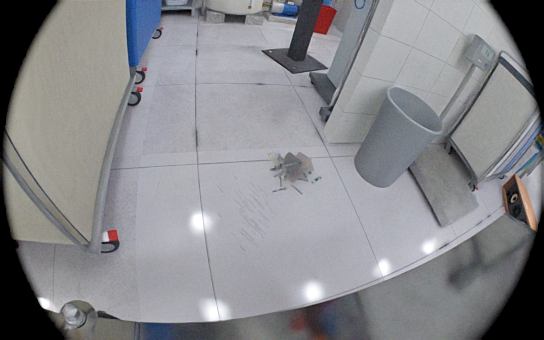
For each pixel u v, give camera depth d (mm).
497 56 849
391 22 709
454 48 837
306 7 1407
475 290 123
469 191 1123
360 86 944
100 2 454
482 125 1095
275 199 918
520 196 1095
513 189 1258
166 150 952
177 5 2039
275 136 1142
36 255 495
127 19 834
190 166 929
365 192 1038
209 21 2039
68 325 88
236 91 1318
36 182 277
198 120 1105
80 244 450
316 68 1721
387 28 730
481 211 1159
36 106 266
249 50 1724
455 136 1328
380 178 1025
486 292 117
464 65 938
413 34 761
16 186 256
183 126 1060
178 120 1078
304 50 1679
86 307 112
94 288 531
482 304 106
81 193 481
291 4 2348
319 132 1235
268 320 123
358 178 1085
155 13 1300
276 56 1712
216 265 707
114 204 740
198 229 772
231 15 2322
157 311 560
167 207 794
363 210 971
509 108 866
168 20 1982
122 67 829
